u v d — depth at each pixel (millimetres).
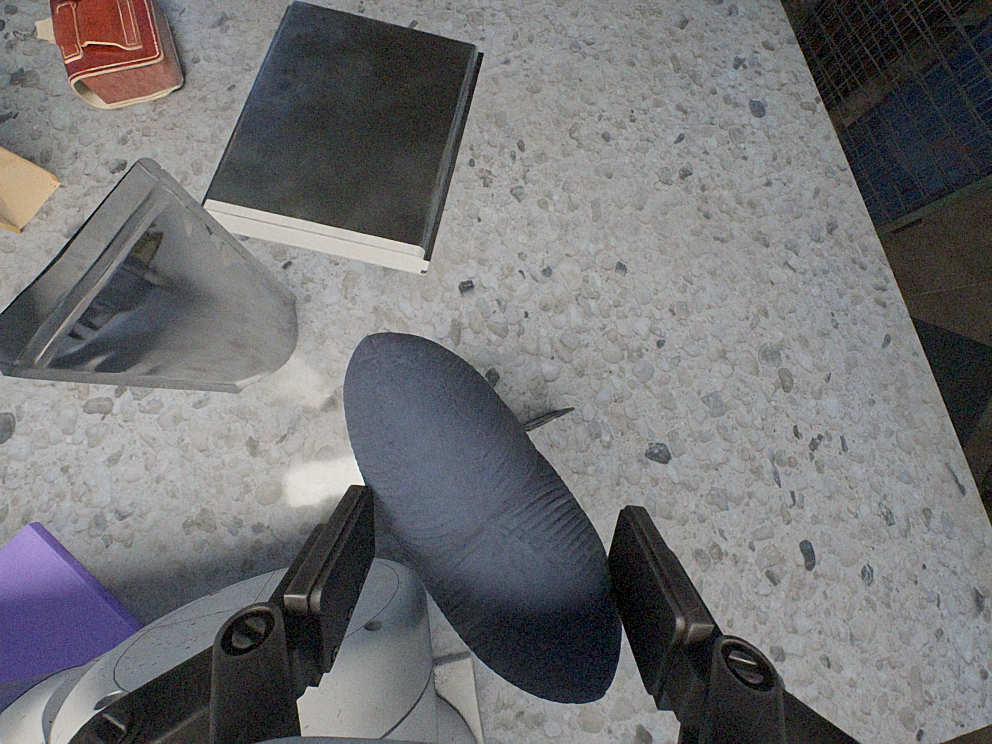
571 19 551
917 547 431
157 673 136
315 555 84
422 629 174
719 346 461
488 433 103
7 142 431
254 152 442
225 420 390
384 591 189
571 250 470
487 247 460
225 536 368
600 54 542
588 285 462
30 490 360
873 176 1438
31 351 195
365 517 106
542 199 481
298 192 436
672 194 502
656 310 463
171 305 254
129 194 204
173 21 487
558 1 556
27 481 361
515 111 506
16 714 136
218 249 281
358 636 149
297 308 422
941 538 436
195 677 66
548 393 428
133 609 348
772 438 442
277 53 474
